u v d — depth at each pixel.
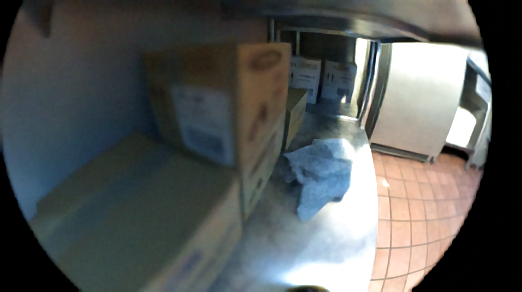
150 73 0.243
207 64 0.175
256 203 0.369
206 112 0.206
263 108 0.257
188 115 0.228
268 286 0.152
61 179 0.131
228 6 0.359
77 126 0.189
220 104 0.189
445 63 0.267
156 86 0.246
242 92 0.175
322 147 0.529
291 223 0.302
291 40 1.411
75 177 0.123
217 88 0.182
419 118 0.487
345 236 0.229
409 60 0.452
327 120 0.783
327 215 0.303
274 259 0.215
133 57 0.292
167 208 0.132
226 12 0.370
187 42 0.427
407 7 0.088
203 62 0.177
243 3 0.270
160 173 0.180
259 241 0.263
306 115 0.847
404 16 0.120
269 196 0.389
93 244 0.052
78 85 0.182
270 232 0.284
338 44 1.226
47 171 0.095
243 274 0.184
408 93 0.509
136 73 0.311
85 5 0.137
